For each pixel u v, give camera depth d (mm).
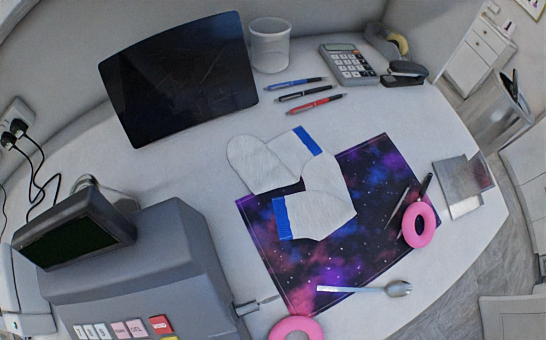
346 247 283
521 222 1033
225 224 292
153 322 174
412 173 330
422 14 339
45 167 315
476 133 803
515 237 985
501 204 311
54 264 137
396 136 360
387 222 297
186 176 318
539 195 828
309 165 327
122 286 167
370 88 406
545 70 569
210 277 200
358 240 286
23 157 309
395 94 405
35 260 118
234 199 307
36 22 111
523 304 434
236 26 276
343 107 380
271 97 383
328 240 286
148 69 264
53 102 284
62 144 340
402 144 354
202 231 245
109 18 230
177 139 344
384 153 343
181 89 303
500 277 874
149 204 298
